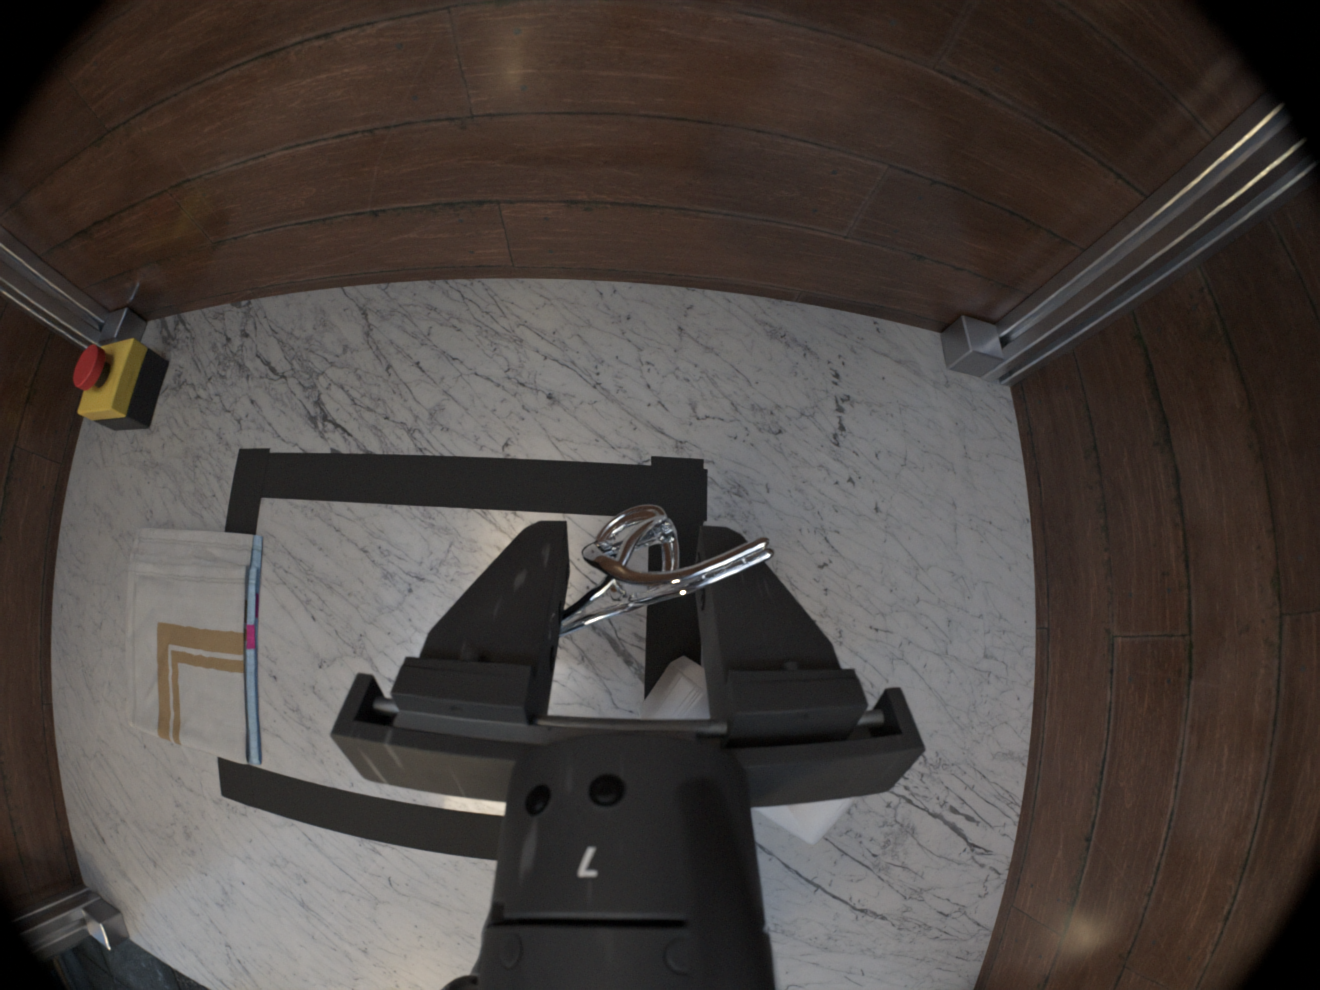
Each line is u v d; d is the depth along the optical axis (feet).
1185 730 0.531
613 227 0.933
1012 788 0.968
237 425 0.975
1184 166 0.386
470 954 0.795
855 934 0.870
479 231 0.928
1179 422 0.618
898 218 0.812
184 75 0.341
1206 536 0.553
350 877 0.804
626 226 0.929
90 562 0.847
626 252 1.015
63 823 0.616
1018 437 1.159
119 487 0.901
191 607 0.853
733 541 0.563
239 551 0.902
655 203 0.859
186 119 0.430
